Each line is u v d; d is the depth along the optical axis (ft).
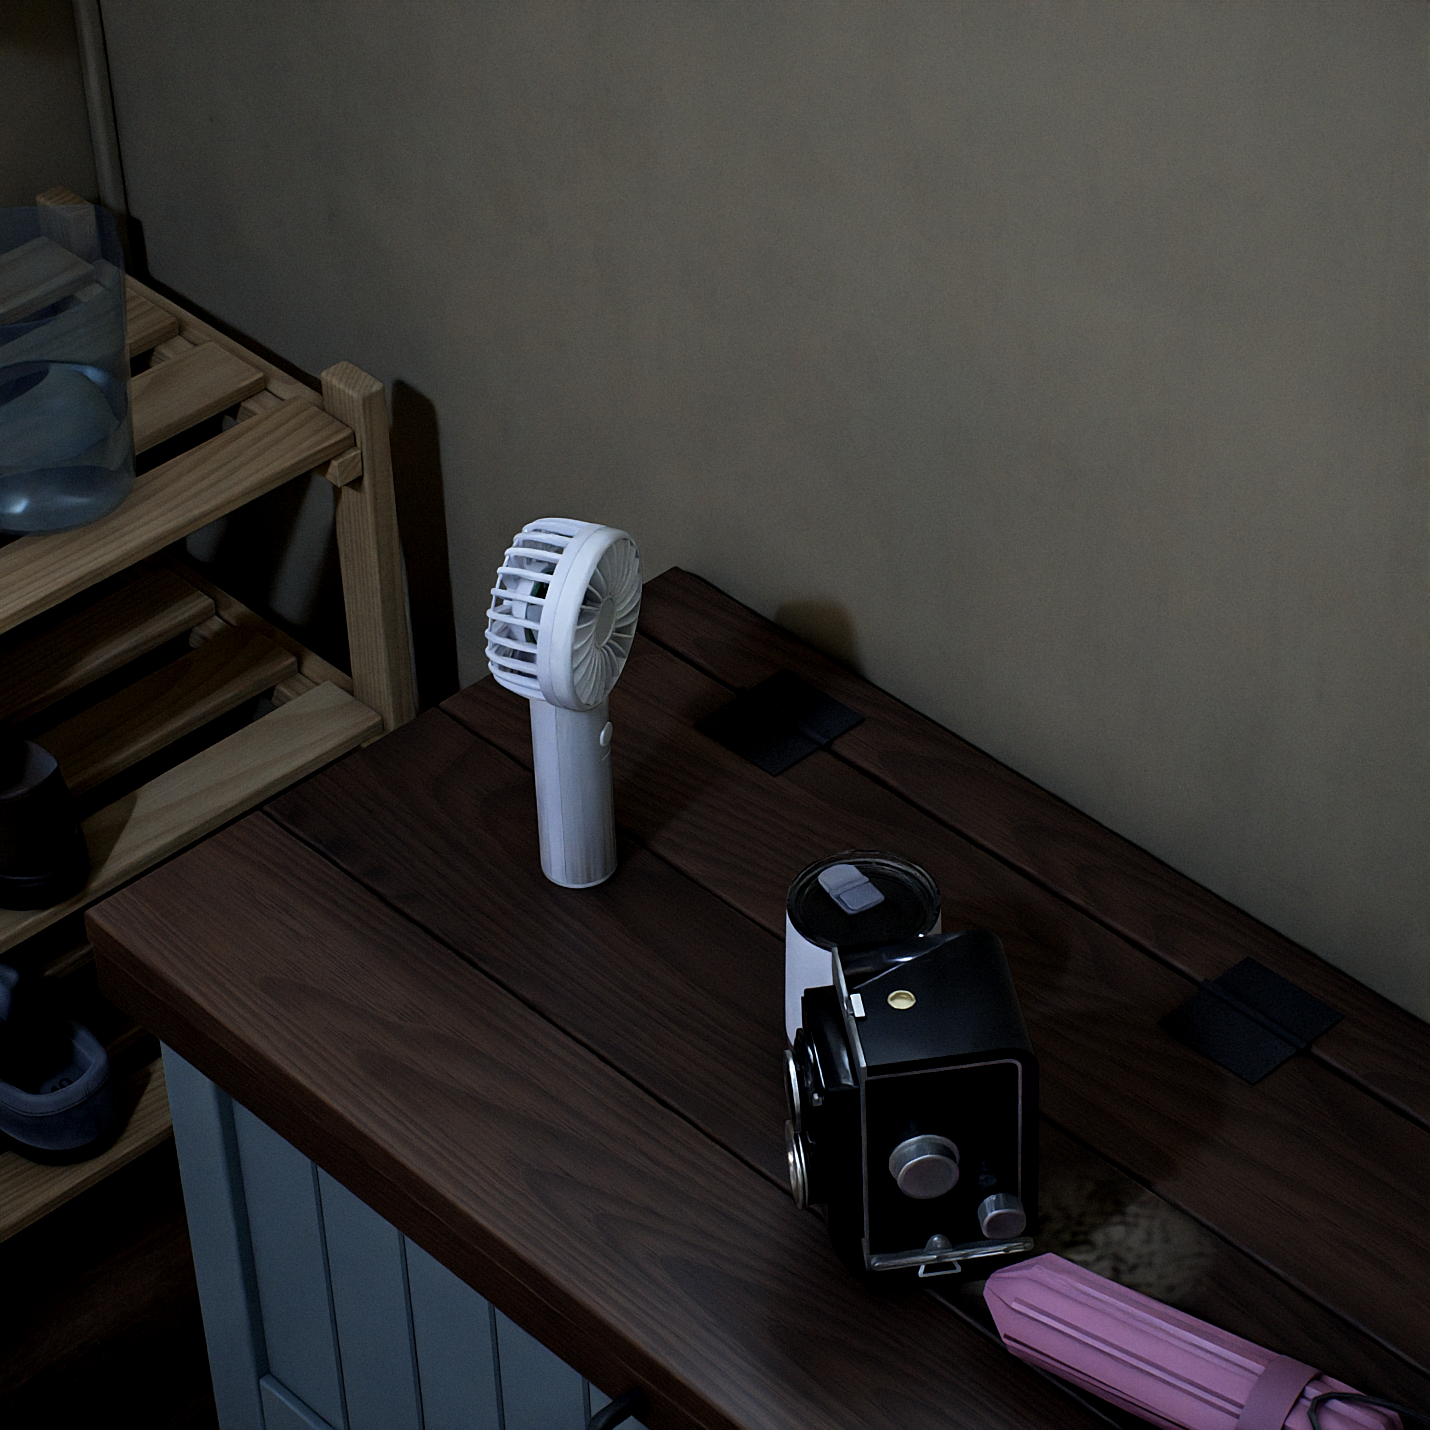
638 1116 6.269
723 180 6.796
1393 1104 6.254
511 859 6.744
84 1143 8.029
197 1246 7.195
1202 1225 6.071
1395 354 5.803
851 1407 5.803
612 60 6.872
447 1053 6.390
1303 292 5.885
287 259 7.969
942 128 6.315
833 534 7.030
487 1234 6.105
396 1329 6.807
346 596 7.929
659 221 6.986
